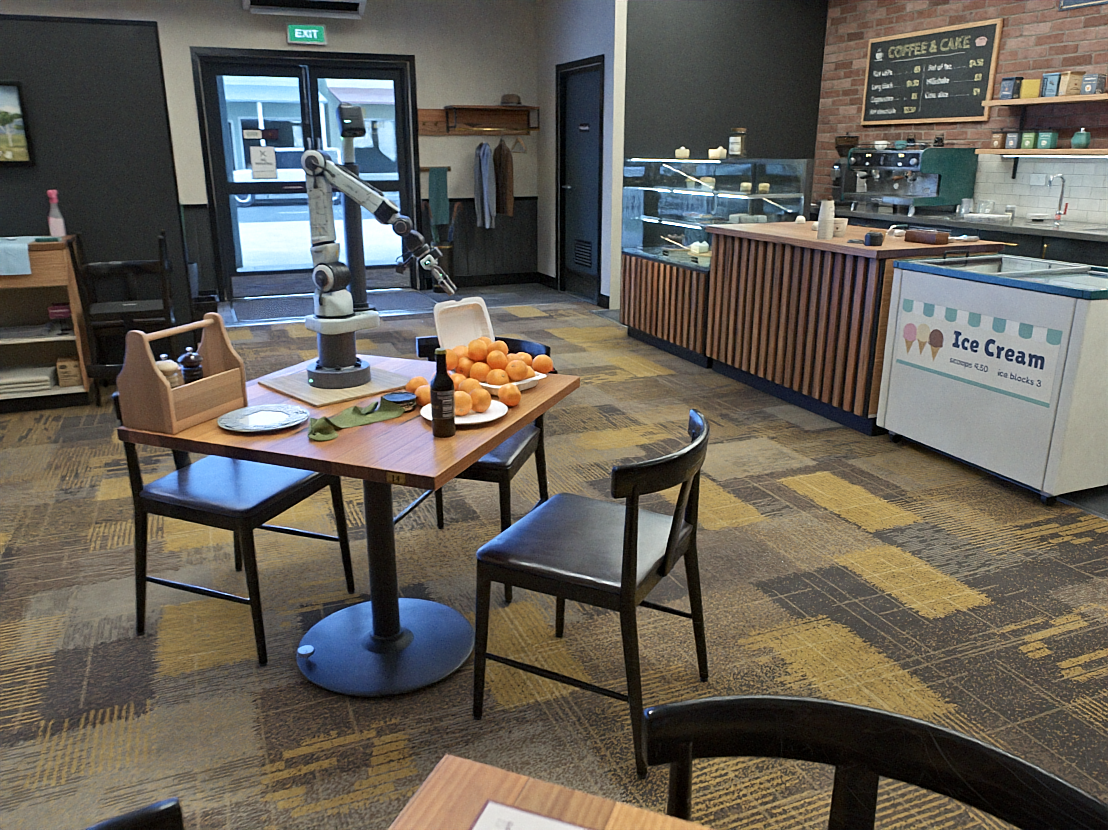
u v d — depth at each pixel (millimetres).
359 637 2449
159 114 4895
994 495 3518
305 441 1910
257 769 1968
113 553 3023
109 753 2021
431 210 8426
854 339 4169
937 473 3757
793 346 4626
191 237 7771
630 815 836
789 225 5188
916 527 3222
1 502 3463
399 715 2155
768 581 2821
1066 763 1984
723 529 3207
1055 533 3170
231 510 2247
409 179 8390
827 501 3461
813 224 4853
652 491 1794
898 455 3979
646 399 4876
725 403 4797
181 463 2550
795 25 7539
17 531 3199
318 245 2242
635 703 1892
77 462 3905
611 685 2275
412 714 2159
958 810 1843
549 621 2584
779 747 1011
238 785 1919
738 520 3285
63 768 1972
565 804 850
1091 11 5441
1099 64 5436
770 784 1919
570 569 1918
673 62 7204
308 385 2329
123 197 4941
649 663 2372
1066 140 5692
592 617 2605
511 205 8271
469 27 8184
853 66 7406
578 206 8113
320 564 2941
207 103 7554
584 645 2458
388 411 2106
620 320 6485
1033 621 2580
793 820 1816
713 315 5327
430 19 8033
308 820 1818
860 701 2207
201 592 2376
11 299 4853
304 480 2454
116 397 2256
